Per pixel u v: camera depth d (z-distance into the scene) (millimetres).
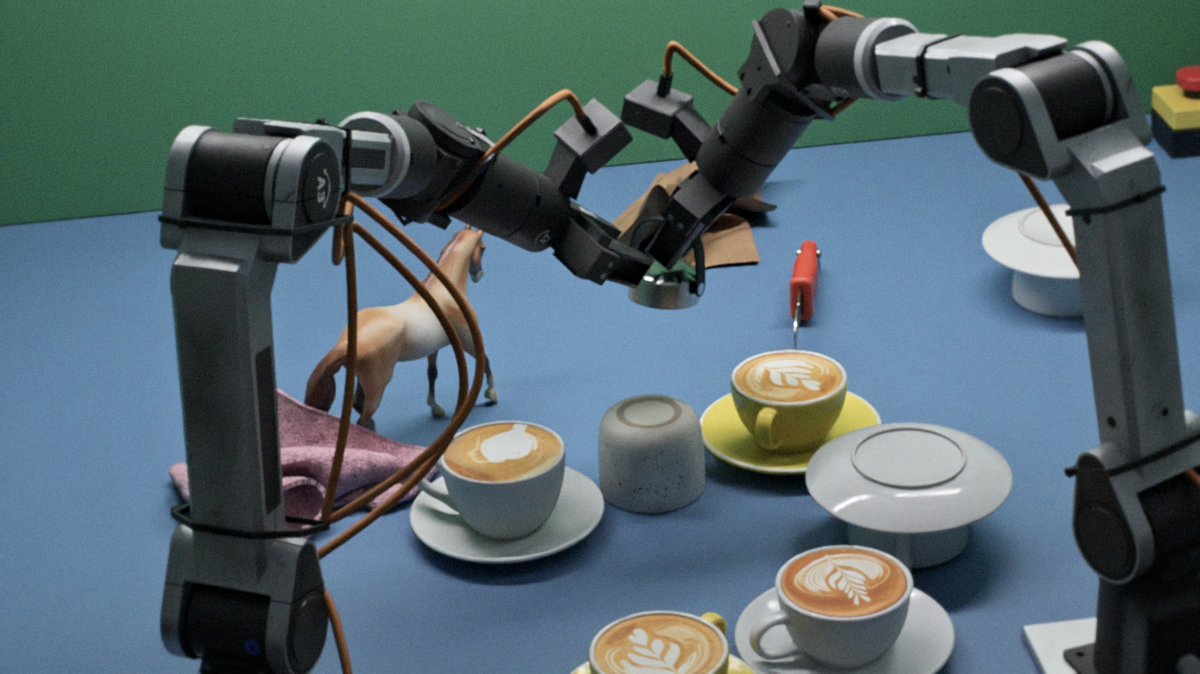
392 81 2431
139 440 2028
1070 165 1513
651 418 1879
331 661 1721
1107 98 1541
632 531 1857
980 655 1685
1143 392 1541
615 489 1882
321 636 1539
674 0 2429
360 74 2423
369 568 1829
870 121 2517
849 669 1665
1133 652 1591
